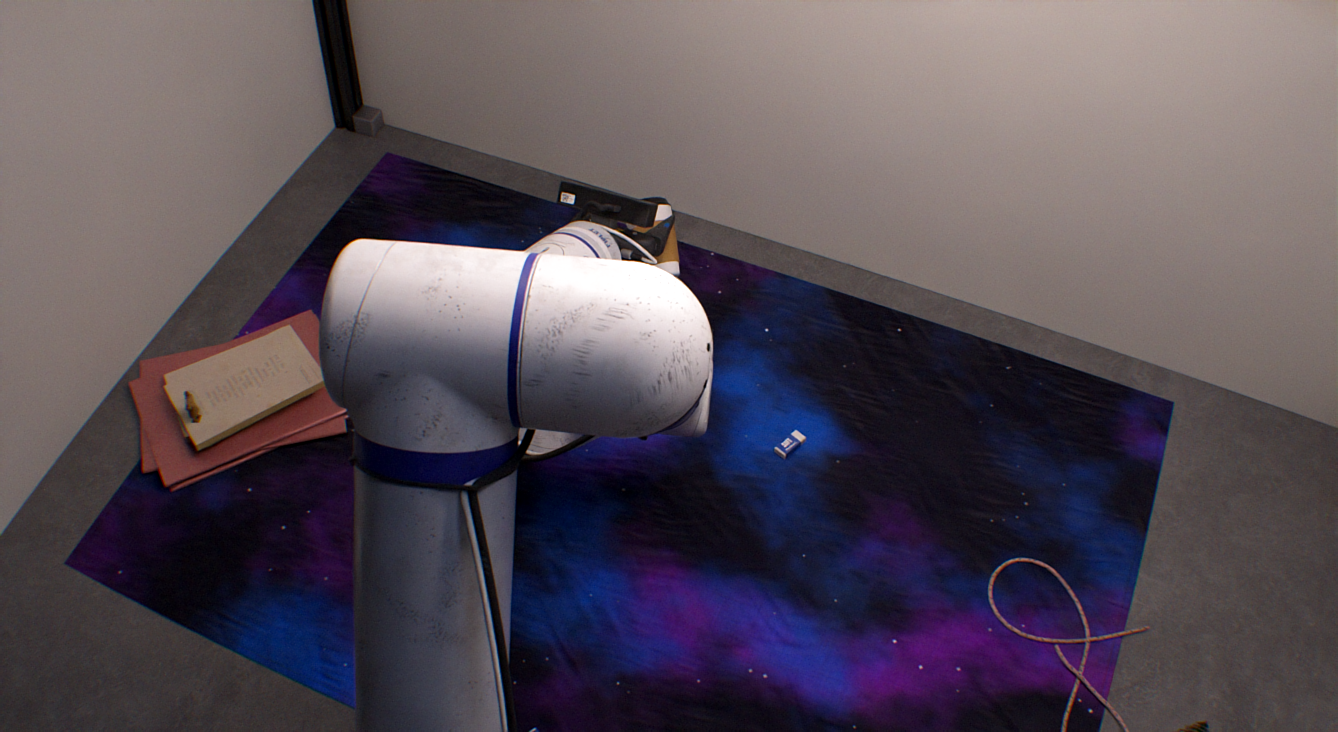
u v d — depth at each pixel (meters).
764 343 1.929
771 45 1.786
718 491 1.761
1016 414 1.861
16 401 1.623
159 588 1.626
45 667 1.540
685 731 1.538
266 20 1.905
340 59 2.081
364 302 0.938
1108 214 1.764
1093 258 1.832
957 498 1.765
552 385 0.939
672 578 1.673
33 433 1.678
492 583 0.976
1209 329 1.836
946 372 1.906
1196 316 1.829
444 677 1.009
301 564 1.662
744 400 1.861
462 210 2.087
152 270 1.842
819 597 1.662
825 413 1.851
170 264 1.882
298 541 1.684
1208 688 1.585
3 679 1.523
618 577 1.671
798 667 1.597
